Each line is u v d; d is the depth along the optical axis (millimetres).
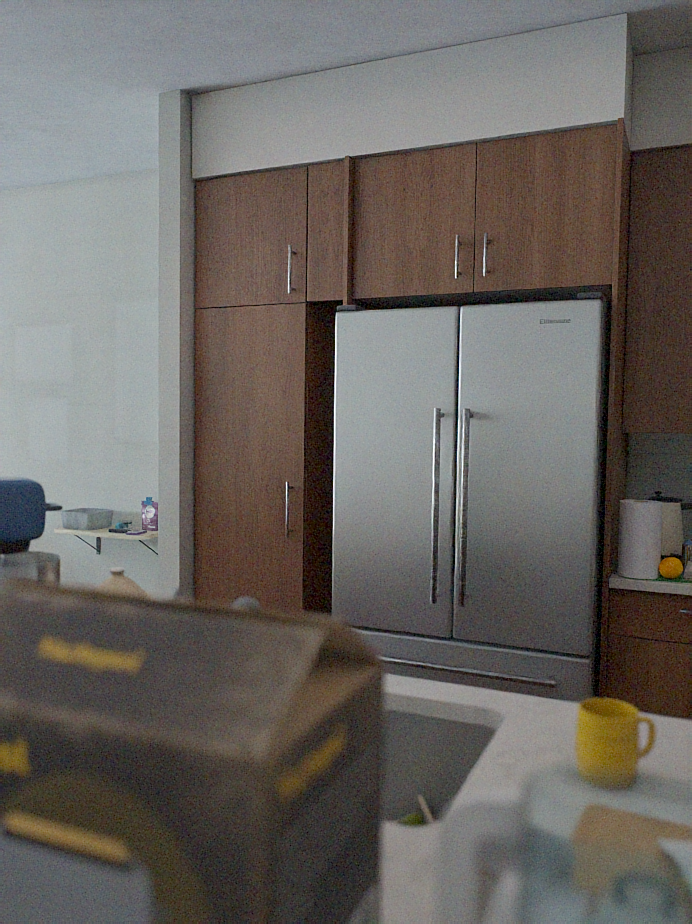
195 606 648
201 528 2998
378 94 2607
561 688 2293
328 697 595
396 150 2594
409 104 2565
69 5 2290
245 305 2876
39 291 4090
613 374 2325
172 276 2905
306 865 541
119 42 2510
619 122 2287
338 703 588
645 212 2573
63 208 3999
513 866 614
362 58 2597
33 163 3712
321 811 562
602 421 2346
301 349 2789
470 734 1284
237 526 2932
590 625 2256
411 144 2568
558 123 2376
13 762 558
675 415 2563
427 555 2444
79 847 537
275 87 2762
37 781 550
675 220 2537
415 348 2430
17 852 560
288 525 2798
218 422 2945
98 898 533
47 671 582
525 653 2334
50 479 4117
